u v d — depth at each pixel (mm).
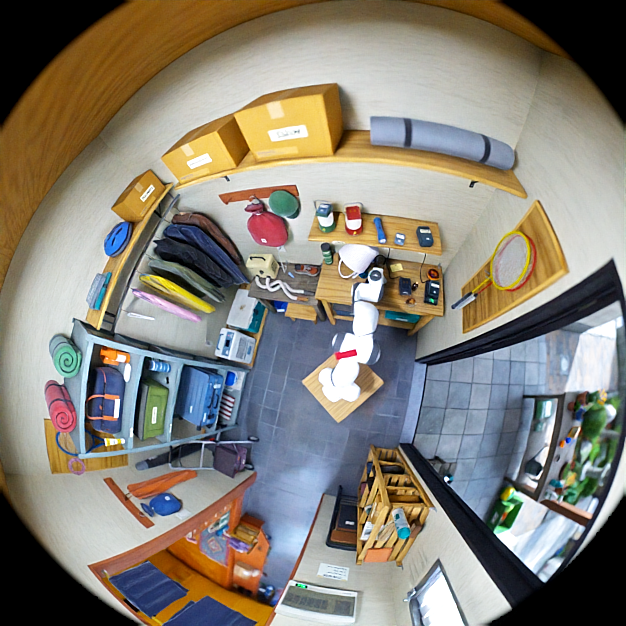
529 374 1533
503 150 352
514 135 337
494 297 688
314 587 369
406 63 288
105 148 587
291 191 1055
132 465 1004
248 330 2277
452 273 1271
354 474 1679
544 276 367
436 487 754
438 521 508
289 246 1672
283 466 1837
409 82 360
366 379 1379
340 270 1550
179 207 1316
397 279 1436
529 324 498
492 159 400
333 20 173
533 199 380
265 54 323
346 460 1756
